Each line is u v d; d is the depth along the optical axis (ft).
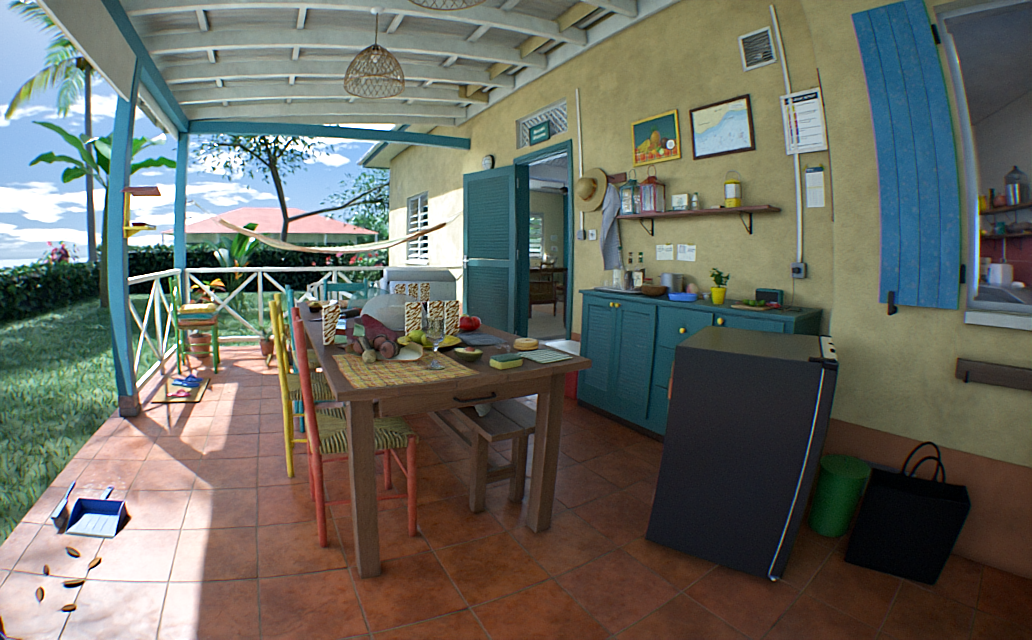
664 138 8.521
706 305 6.334
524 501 5.685
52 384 8.939
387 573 4.152
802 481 2.996
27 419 6.630
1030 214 4.214
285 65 11.380
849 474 3.356
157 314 10.995
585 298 9.370
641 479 5.962
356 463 3.975
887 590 2.117
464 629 3.285
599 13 9.467
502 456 7.226
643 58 8.838
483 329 6.713
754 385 3.528
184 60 10.289
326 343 5.498
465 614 3.498
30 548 3.160
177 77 10.237
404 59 12.722
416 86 15.445
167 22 8.130
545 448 4.824
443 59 12.939
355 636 3.162
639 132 9.227
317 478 4.522
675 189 8.376
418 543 4.751
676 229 8.409
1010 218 5.220
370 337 5.714
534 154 13.486
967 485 2.061
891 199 3.319
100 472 5.369
